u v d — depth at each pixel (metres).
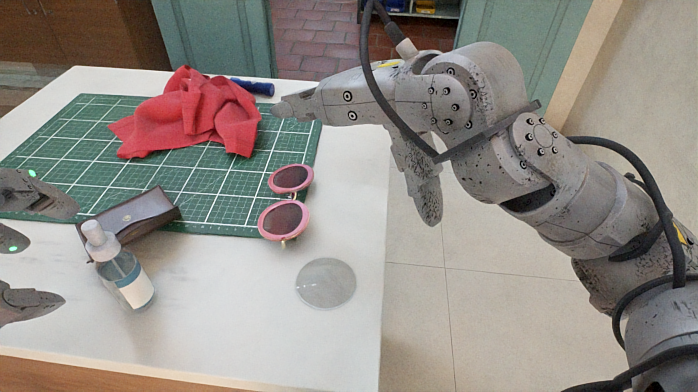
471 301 1.398
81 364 0.351
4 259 0.414
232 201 0.484
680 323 0.178
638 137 1.534
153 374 0.346
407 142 0.287
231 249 0.433
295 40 3.123
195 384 0.360
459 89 0.217
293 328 0.365
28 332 0.354
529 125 0.215
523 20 1.689
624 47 1.673
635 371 0.170
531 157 0.212
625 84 1.646
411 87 0.241
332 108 0.292
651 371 0.170
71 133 0.584
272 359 0.343
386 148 0.580
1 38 1.862
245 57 2.025
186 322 0.367
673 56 1.377
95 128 0.595
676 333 0.175
